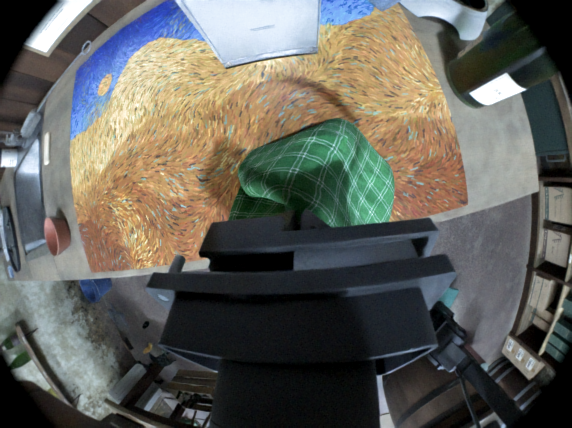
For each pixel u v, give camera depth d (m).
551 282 0.704
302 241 0.066
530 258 0.978
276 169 0.148
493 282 1.086
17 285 0.607
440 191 0.224
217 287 0.057
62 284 1.068
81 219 0.294
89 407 0.760
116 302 1.468
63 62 0.229
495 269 1.071
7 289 0.503
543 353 0.578
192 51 0.228
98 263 0.302
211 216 0.259
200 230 0.264
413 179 0.227
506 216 1.005
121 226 0.278
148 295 1.390
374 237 0.061
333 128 0.178
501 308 1.101
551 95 0.176
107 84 0.248
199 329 0.051
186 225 0.266
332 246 0.064
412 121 0.216
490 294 1.101
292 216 0.105
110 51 0.236
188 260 0.273
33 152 0.333
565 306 0.480
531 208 0.949
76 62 0.248
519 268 1.033
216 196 0.255
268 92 0.230
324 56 0.214
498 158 0.203
